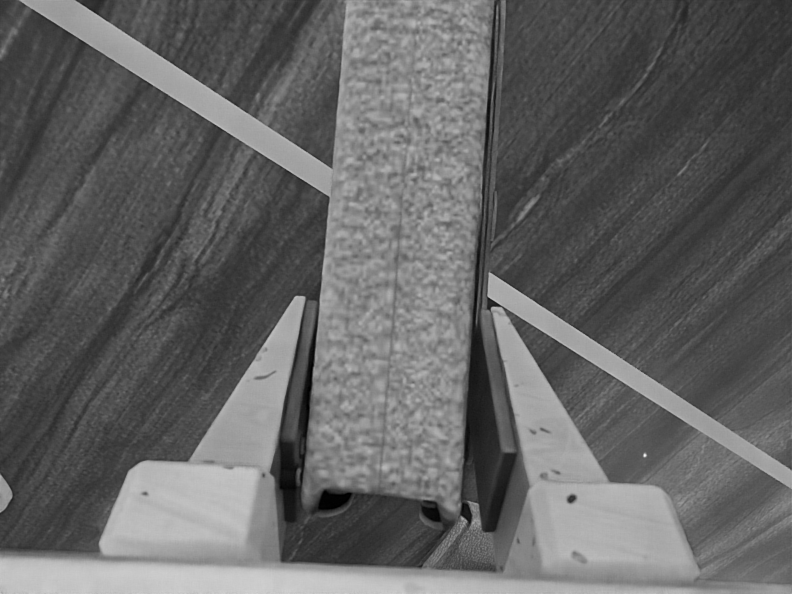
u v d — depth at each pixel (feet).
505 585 0.173
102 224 1.286
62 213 1.262
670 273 1.568
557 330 1.610
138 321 1.417
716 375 1.784
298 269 1.408
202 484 0.228
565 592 0.172
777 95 1.357
